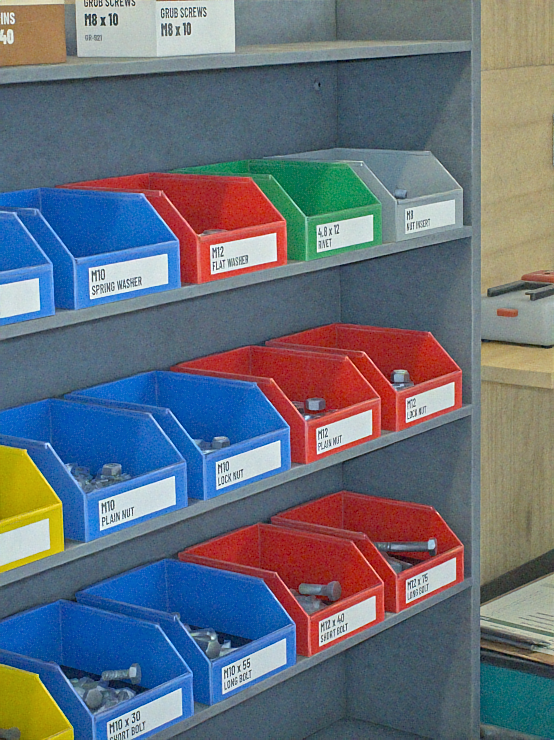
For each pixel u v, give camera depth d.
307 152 2.148
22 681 1.686
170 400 1.966
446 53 2.108
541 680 2.270
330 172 2.002
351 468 2.290
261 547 2.148
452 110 2.117
